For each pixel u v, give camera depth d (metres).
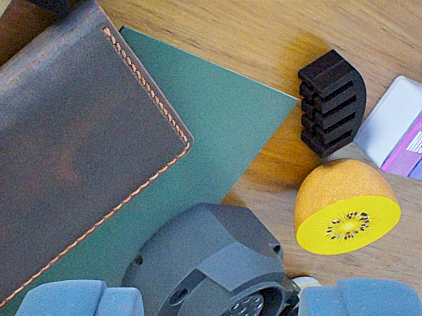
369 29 0.434
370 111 0.481
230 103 0.408
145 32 0.352
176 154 0.390
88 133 0.347
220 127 0.415
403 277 0.648
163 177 0.414
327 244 0.480
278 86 0.421
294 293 0.463
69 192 0.363
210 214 0.438
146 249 0.435
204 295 0.431
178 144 0.386
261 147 0.443
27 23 0.316
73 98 0.328
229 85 0.399
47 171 0.348
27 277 0.386
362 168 0.463
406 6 0.439
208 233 0.431
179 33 0.363
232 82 0.399
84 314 0.082
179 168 0.417
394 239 0.598
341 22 0.418
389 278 0.634
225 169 0.437
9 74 0.309
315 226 0.464
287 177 0.475
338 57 0.423
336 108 0.433
